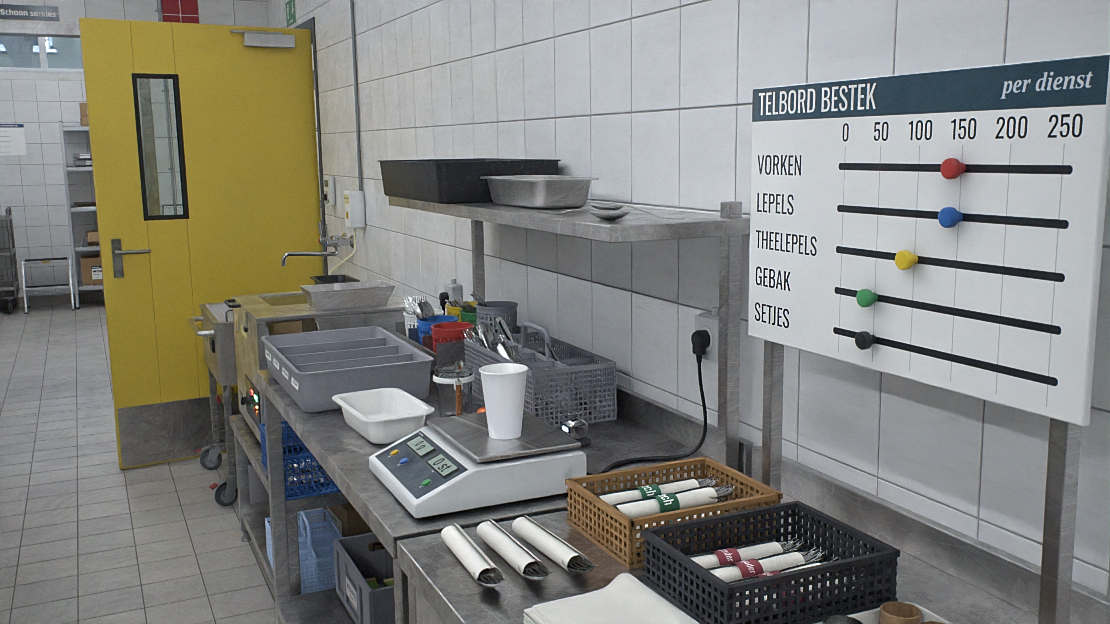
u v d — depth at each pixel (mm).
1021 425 1374
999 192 1209
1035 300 1176
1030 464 1367
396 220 4019
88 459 5113
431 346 2756
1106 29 1221
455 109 3294
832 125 1463
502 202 2345
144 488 4660
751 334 1681
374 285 3710
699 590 1322
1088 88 1096
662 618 1206
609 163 2370
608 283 2422
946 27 1436
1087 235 1110
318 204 5225
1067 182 1127
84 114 9830
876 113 1382
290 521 3021
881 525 1592
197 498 4512
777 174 1586
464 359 2667
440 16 3353
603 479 1696
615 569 1501
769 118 1593
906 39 1505
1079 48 1254
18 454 5222
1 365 7393
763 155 1614
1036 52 1308
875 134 1386
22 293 10119
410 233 3860
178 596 3532
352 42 4337
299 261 5214
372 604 2636
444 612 1417
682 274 2118
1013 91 1181
